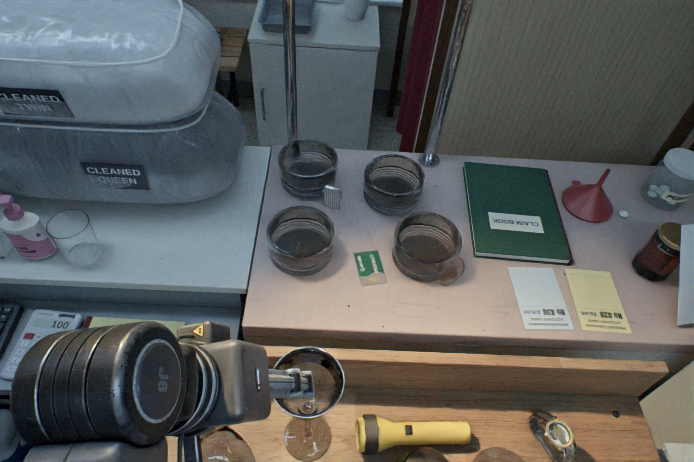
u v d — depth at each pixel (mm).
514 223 1127
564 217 1178
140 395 266
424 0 1717
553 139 1731
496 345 986
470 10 973
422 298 1005
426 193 1203
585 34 1438
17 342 980
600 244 1130
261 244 1070
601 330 981
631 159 1796
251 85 2789
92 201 1120
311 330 949
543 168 1289
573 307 1014
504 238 1096
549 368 773
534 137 1725
